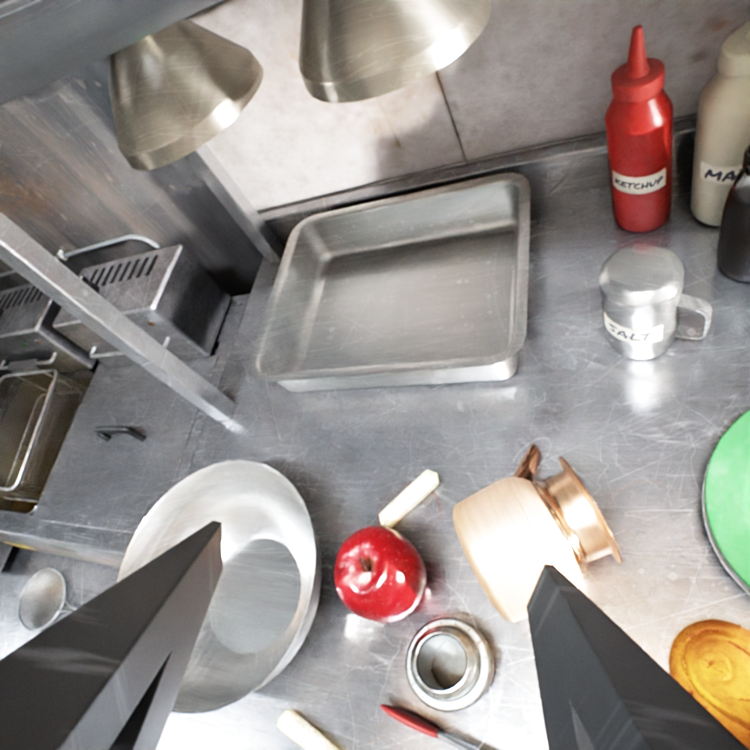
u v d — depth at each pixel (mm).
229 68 424
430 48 334
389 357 634
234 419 688
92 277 856
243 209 738
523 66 554
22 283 1095
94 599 61
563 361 540
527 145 638
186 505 572
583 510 380
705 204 529
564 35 517
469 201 649
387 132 658
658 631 391
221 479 564
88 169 779
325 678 475
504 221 661
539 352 557
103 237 917
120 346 559
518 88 577
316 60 362
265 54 591
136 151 438
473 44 543
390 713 413
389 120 643
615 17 495
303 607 506
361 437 593
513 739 393
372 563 433
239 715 488
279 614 523
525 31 521
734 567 366
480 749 398
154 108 413
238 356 748
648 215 554
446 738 393
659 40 506
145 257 816
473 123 626
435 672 441
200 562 73
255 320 773
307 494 584
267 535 573
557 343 554
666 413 472
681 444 453
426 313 646
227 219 828
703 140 477
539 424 517
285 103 645
